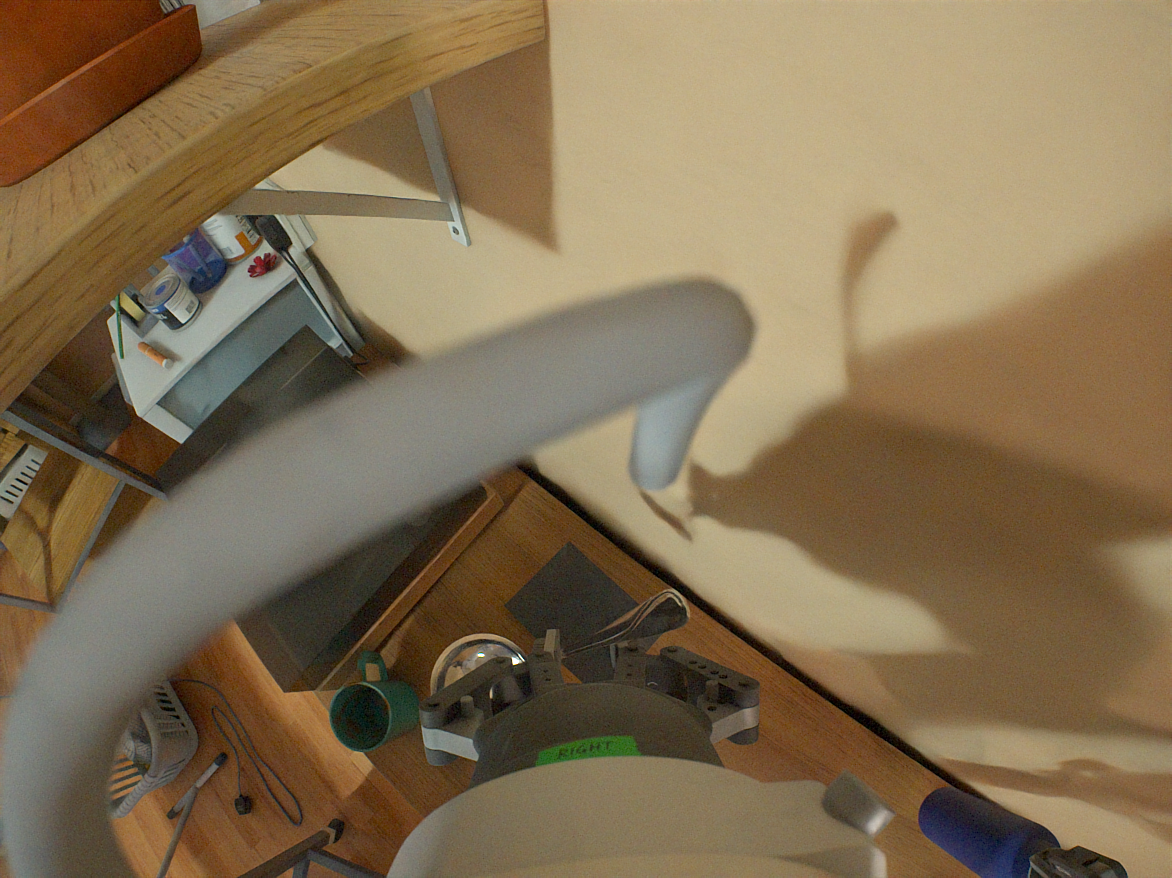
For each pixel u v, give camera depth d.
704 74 0.113
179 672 1.113
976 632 0.208
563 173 0.187
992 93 0.067
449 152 0.227
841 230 0.123
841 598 0.304
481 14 0.108
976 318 0.109
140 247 0.077
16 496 1.340
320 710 1.095
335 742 1.052
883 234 0.114
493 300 0.338
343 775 1.007
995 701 0.240
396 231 0.363
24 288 0.058
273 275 0.633
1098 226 0.067
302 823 0.927
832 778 0.440
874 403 0.163
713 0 0.093
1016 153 0.072
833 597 0.312
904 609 0.251
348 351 0.837
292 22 0.123
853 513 0.223
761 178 0.129
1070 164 0.064
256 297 0.611
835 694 0.510
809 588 0.330
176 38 0.099
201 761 0.982
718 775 0.064
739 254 0.159
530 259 0.260
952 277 0.107
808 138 0.108
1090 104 0.053
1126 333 0.075
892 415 0.160
